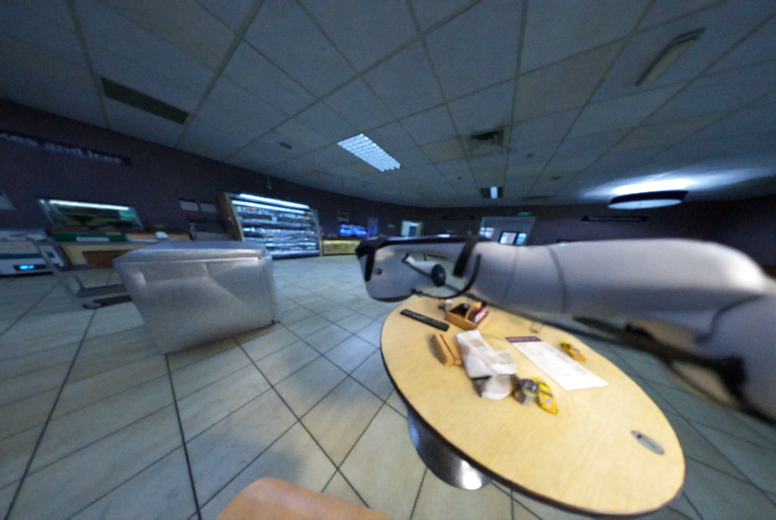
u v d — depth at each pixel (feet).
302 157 9.803
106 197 8.565
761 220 10.354
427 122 6.014
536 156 7.811
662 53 3.398
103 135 8.097
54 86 5.564
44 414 2.300
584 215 15.876
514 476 0.801
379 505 1.736
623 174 9.021
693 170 8.060
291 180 14.888
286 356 3.630
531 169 9.209
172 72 4.702
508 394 1.230
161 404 2.526
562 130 5.925
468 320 2.148
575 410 1.146
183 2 3.164
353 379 3.186
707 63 3.545
